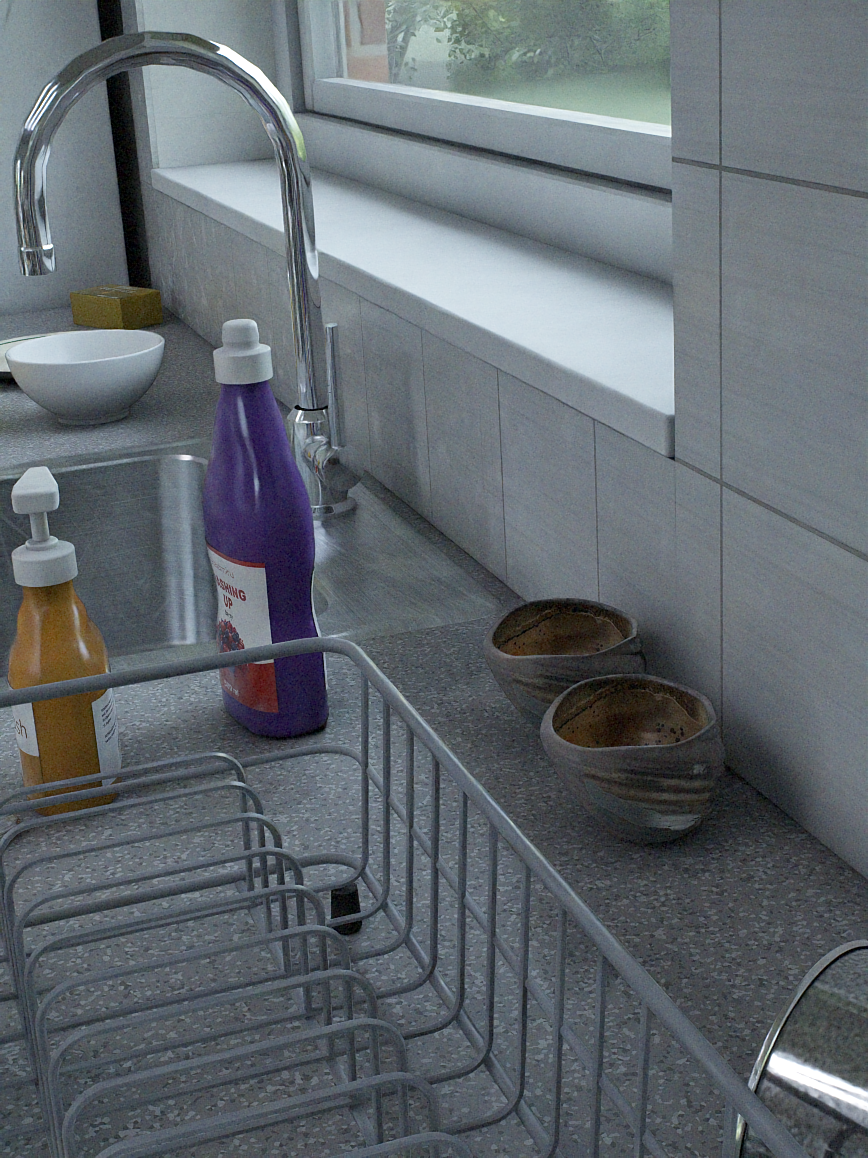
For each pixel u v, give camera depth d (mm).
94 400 1637
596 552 1023
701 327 853
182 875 831
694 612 912
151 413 1698
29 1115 663
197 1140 606
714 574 883
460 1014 666
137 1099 629
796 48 732
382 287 1323
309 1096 501
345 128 1928
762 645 847
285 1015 674
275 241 1612
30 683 866
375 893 758
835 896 779
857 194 707
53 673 865
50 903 813
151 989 740
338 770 929
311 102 2099
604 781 800
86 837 873
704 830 843
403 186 1768
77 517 1532
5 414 1729
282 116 1249
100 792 751
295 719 963
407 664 1062
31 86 2176
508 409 1122
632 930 762
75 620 881
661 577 944
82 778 708
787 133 750
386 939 766
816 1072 491
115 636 1568
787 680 829
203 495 963
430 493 1306
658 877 804
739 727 884
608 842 837
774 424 801
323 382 1320
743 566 852
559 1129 581
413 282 1303
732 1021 694
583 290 1234
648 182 1287
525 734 958
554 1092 575
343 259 1421
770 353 794
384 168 1817
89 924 793
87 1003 732
